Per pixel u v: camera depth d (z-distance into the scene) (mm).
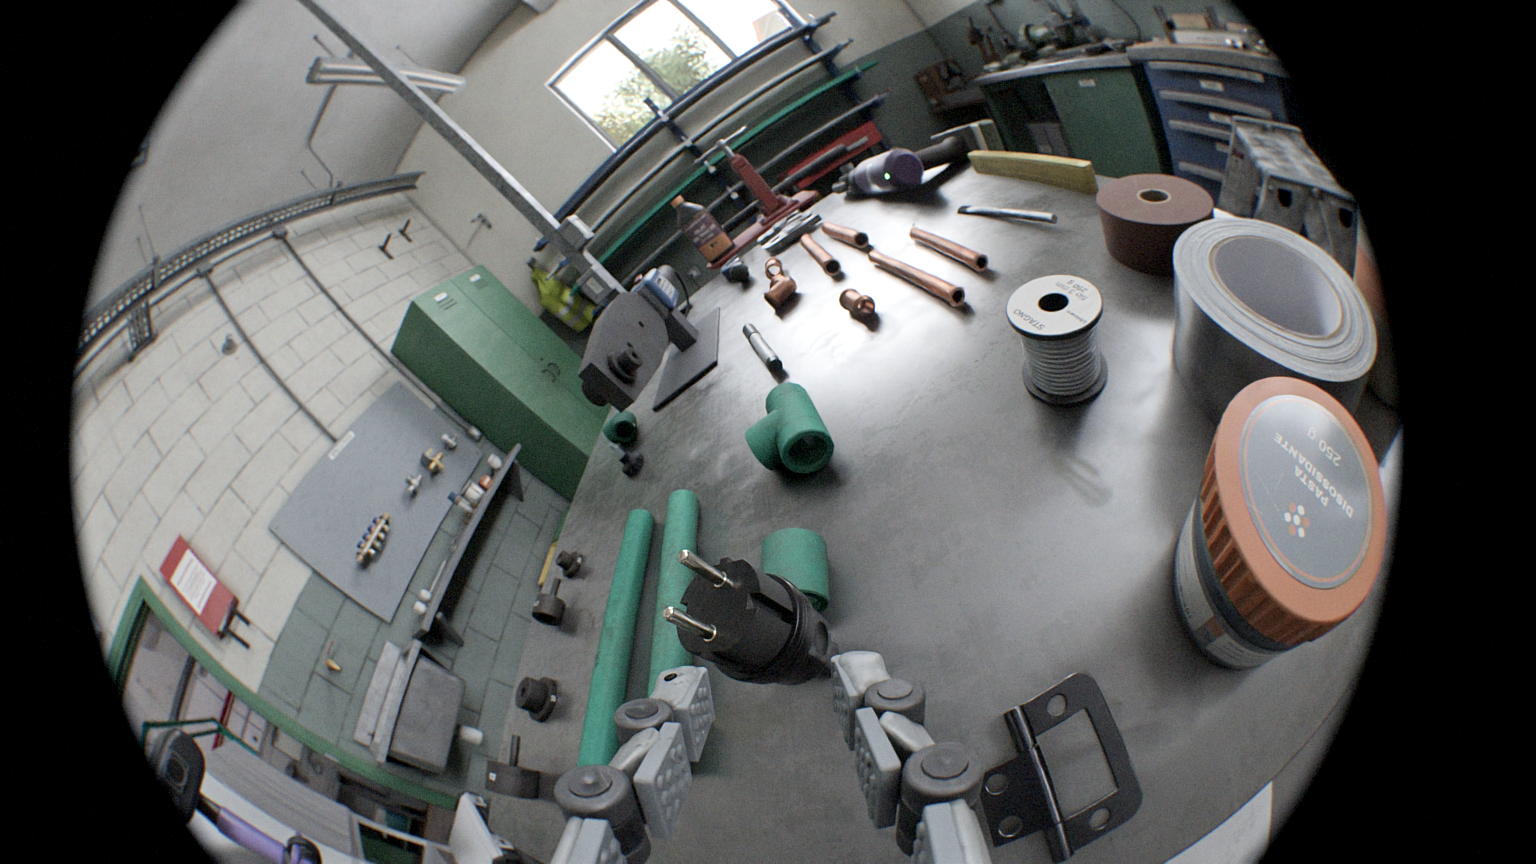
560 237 792
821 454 239
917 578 152
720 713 167
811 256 543
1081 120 764
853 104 1995
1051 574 110
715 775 141
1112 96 506
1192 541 54
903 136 2129
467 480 1862
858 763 55
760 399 352
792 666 112
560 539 471
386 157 1653
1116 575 89
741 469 299
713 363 488
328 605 877
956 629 125
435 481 1655
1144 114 427
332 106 722
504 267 2706
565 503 2442
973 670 109
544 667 298
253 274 770
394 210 1942
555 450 2184
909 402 223
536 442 2141
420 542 1427
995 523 141
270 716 375
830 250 507
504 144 2032
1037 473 138
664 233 2667
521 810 181
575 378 2484
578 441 2213
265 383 859
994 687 100
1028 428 154
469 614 1484
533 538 2077
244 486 662
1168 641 59
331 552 984
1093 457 120
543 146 2108
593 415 2460
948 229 325
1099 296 110
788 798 115
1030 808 57
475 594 1572
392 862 832
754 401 357
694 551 257
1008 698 93
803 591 156
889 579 161
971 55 1381
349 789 1043
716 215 2594
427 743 751
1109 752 52
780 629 109
